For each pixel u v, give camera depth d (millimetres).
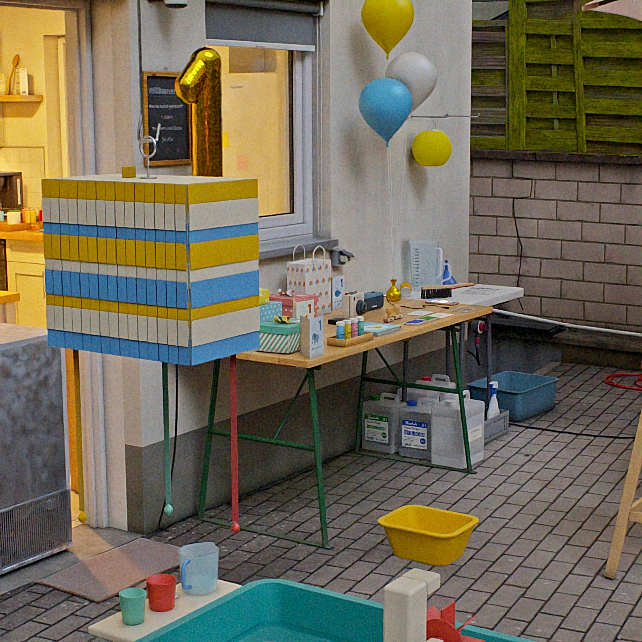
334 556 4764
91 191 1957
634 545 4850
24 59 8419
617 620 4142
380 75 6155
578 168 8402
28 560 4630
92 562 4680
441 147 6308
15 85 8501
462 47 6824
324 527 4841
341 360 6093
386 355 6445
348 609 3036
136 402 4920
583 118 8420
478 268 8927
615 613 4200
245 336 2002
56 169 8500
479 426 5964
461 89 6857
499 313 8750
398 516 2508
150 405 4960
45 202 2016
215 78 4697
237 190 1950
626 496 4442
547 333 8280
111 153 4807
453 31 6725
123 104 4738
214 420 5309
